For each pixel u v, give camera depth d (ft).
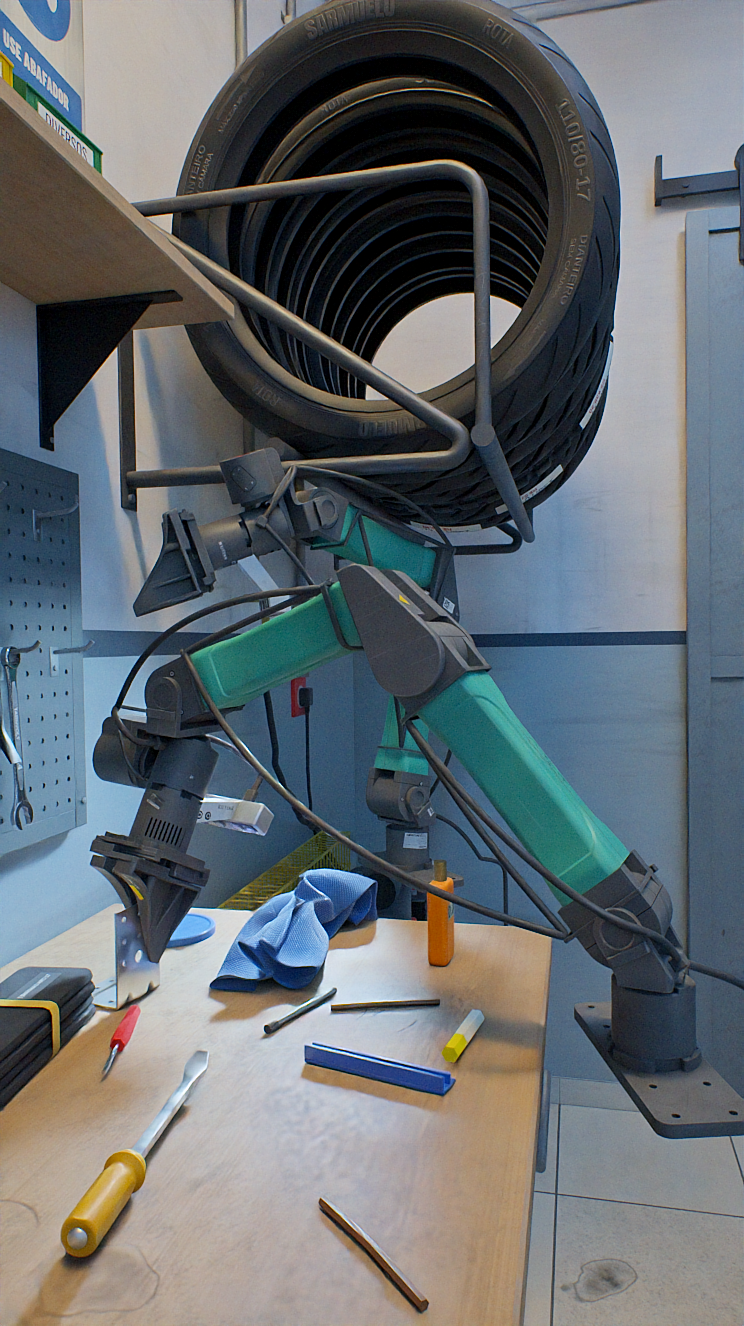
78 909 3.538
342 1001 2.693
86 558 3.617
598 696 7.428
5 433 3.109
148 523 4.145
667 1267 5.599
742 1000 7.089
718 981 7.126
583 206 3.511
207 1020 2.570
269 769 5.742
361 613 2.405
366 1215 1.681
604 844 2.230
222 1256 1.574
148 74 4.180
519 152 4.261
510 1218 1.666
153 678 2.769
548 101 3.515
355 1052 2.273
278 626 2.602
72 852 3.499
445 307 7.617
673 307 7.197
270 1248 1.593
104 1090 2.172
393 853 4.106
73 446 3.530
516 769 2.303
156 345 4.238
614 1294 5.374
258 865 5.531
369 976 2.893
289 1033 2.476
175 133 4.459
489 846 2.275
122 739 2.842
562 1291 5.405
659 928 2.131
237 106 3.799
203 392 4.770
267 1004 2.679
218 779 4.926
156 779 2.770
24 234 2.728
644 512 7.298
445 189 4.960
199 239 3.901
